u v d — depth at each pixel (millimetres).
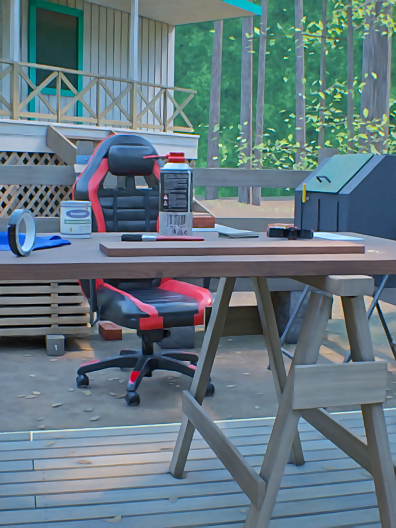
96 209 3325
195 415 2200
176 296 3221
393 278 3003
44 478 2295
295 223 3478
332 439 2091
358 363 1654
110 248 1590
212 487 2261
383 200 2943
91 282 3126
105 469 2386
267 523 1669
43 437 2664
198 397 2309
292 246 1702
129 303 2988
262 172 4857
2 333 3898
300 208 3390
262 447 2607
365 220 2937
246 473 1731
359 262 1622
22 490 2202
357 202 2918
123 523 2007
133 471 2375
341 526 2008
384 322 3717
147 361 3262
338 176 3122
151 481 2297
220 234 2149
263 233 2316
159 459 2480
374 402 1678
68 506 2112
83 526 1982
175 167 2054
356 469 2410
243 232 2125
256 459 2496
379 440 1711
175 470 2326
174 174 2047
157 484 2275
